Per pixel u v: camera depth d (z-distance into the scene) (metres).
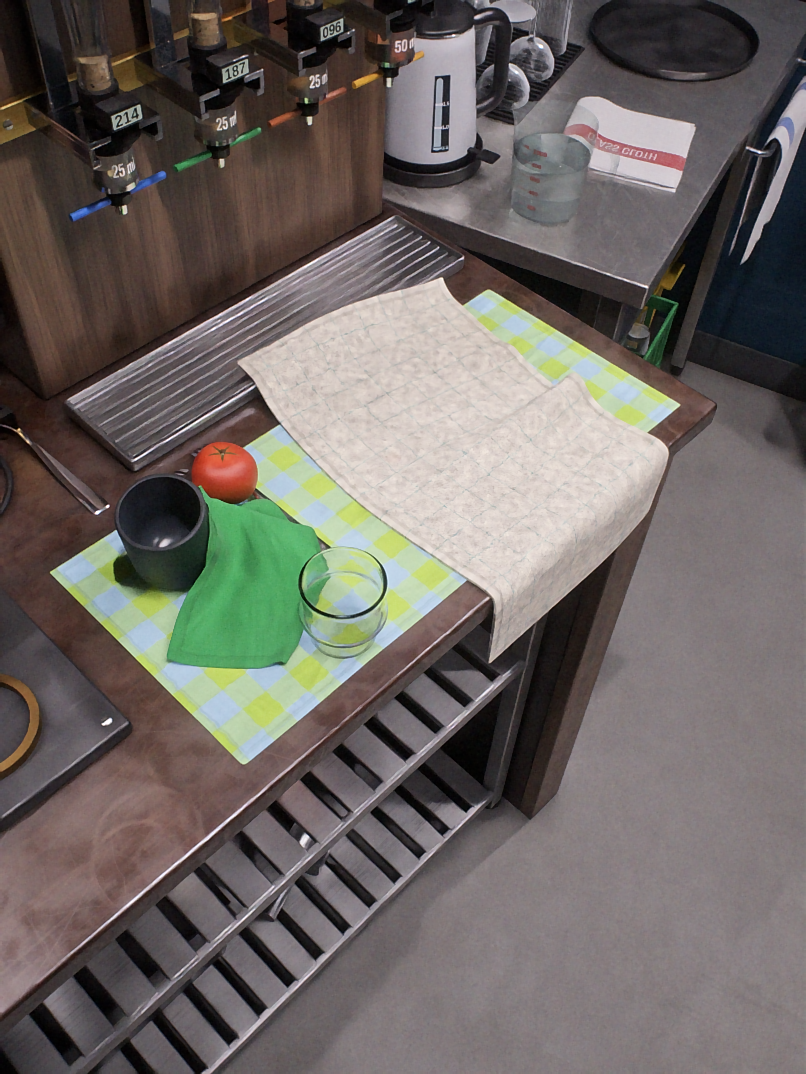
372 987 1.751
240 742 0.889
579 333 1.239
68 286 1.064
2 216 0.962
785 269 2.460
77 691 0.896
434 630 0.969
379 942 1.797
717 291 2.584
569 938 1.814
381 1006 1.733
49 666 0.910
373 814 1.941
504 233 1.524
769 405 2.668
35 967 0.770
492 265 1.904
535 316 1.255
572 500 1.068
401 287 1.254
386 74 1.089
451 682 1.519
